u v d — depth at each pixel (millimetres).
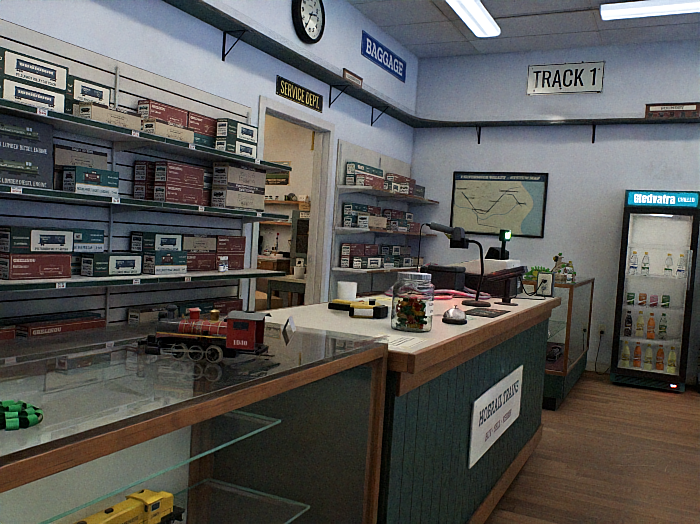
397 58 6612
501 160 6768
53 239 2803
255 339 1115
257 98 4486
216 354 1139
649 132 6150
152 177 3478
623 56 6238
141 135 3057
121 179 3430
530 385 3292
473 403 2250
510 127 6721
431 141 7100
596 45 6324
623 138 6250
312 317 2080
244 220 4405
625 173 6248
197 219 3996
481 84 6847
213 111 4052
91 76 3196
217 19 3864
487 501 2551
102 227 3332
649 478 3444
